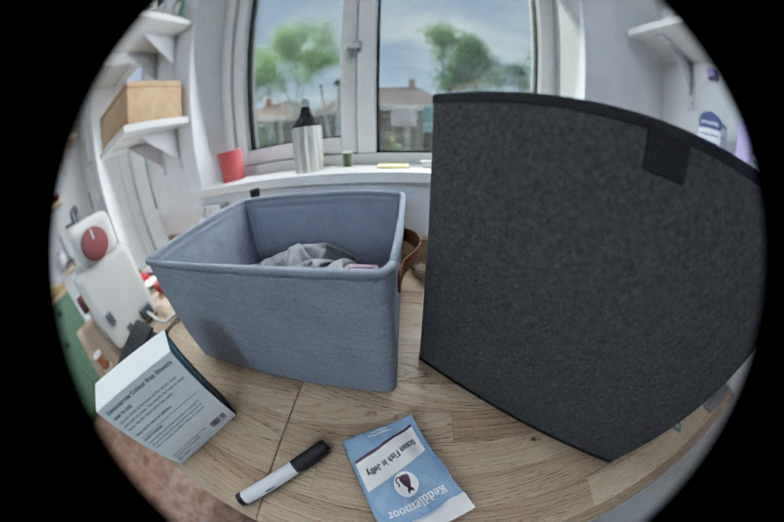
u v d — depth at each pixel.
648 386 0.091
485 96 0.121
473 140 0.143
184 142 0.418
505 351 0.191
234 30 0.348
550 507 0.102
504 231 0.154
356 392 0.256
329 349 0.213
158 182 0.479
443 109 0.147
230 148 0.565
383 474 0.153
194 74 0.323
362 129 0.548
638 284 0.093
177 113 0.336
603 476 0.109
